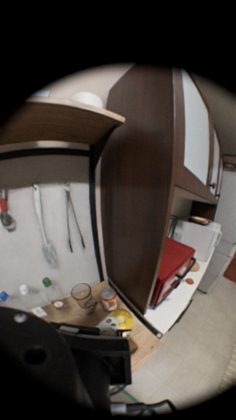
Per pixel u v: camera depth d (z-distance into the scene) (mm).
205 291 1304
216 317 931
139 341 272
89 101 99
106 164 305
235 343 514
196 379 324
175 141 129
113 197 318
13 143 101
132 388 327
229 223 910
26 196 198
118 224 334
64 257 360
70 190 291
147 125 147
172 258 427
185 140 158
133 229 279
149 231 235
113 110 194
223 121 421
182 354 607
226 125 453
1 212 142
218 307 1067
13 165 130
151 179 191
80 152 252
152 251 244
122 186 269
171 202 185
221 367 342
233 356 388
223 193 874
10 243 195
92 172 311
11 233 192
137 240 278
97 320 336
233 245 921
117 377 55
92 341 68
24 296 256
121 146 226
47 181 228
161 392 276
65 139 186
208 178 338
